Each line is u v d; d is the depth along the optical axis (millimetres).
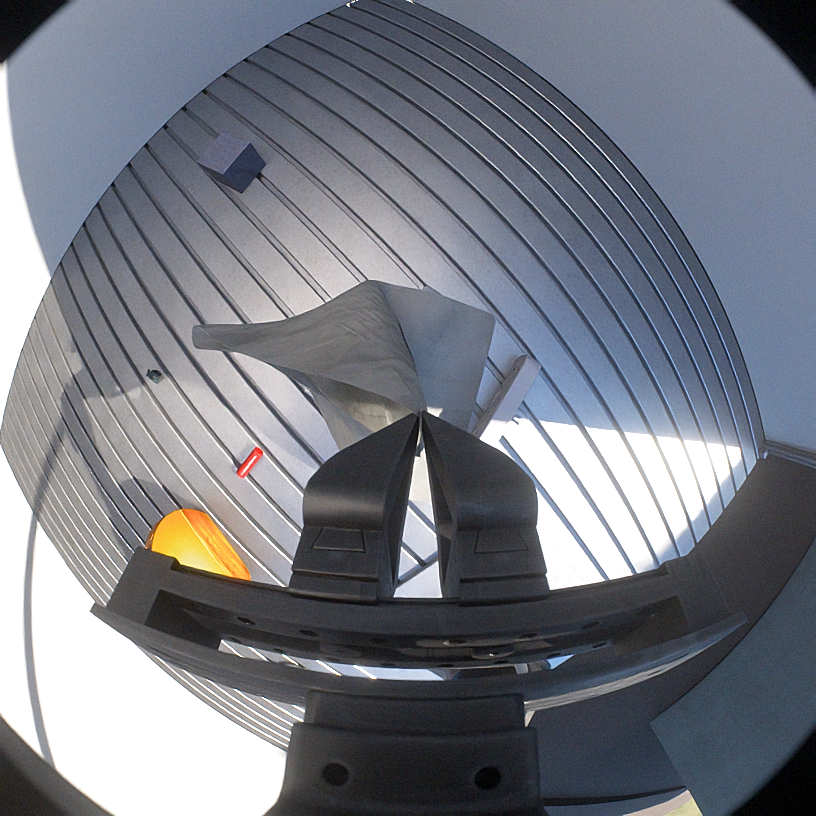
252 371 406
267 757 502
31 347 403
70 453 432
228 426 417
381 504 71
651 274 376
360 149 360
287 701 57
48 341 400
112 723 285
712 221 289
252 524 438
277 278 389
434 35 315
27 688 171
